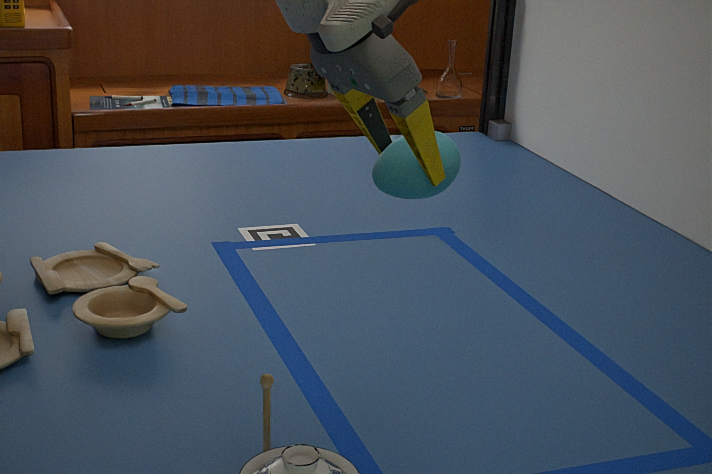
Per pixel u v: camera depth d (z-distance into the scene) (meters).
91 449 0.948
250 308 1.262
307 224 1.563
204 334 1.187
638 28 1.671
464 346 1.192
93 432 0.976
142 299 1.217
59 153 1.859
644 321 1.284
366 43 0.764
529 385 1.109
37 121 2.220
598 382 1.124
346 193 1.720
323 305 1.282
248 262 1.405
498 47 2.074
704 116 1.531
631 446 1.001
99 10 2.628
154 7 2.674
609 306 1.324
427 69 3.005
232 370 1.108
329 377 1.104
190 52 2.749
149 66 2.723
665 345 1.221
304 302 1.287
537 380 1.121
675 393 1.108
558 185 1.825
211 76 2.755
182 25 2.716
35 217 1.533
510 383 1.111
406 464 0.951
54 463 0.924
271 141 2.011
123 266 1.340
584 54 1.830
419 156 0.826
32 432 0.971
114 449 0.950
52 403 1.023
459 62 3.042
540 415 1.049
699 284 1.411
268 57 2.830
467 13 2.995
